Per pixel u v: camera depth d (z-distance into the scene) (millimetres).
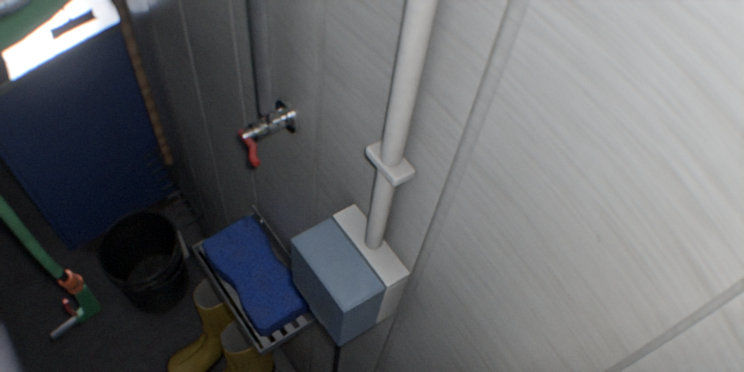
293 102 616
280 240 1045
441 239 511
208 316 1510
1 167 2008
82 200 1622
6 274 1873
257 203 1056
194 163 1369
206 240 1028
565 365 436
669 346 308
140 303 1746
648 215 269
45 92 1174
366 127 506
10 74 1060
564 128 289
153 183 1768
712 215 225
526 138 326
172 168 1482
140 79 1130
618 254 311
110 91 1310
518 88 302
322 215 763
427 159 449
